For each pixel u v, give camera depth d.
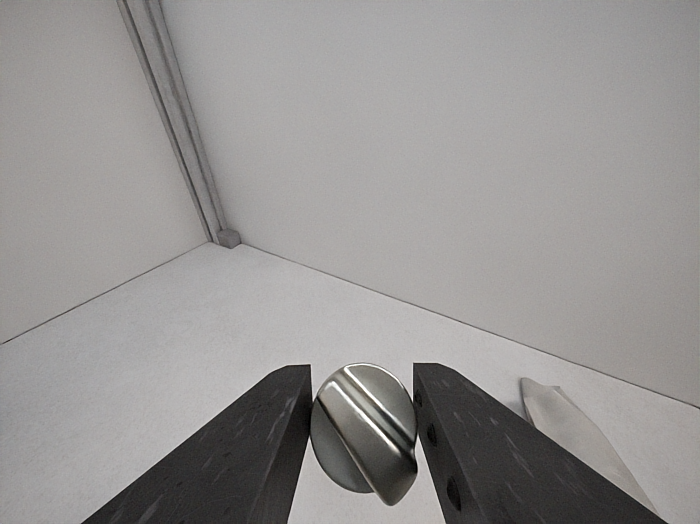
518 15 0.209
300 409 0.075
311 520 0.215
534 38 0.213
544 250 0.306
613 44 0.197
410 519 0.221
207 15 0.321
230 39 0.326
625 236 0.263
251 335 0.371
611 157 0.234
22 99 0.283
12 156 0.288
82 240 0.370
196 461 0.052
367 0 0.245
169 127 0.419
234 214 0.538
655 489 0.254
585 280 0.305
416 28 0.241
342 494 0.231
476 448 0.053
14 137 0.286
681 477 0.265
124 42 0.345
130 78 0.363
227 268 0.502
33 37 0.276
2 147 0.280
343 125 0.326
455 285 0.393
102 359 0.321
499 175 0.281
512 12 0.210
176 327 0.372
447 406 0.066
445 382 0.077
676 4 0.175
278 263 0.531
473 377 0.344
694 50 0.182
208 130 0.433
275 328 0.386
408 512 0.225
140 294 0.422
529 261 0.321
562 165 0.252
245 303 0.425
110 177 0.378
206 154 0.470
